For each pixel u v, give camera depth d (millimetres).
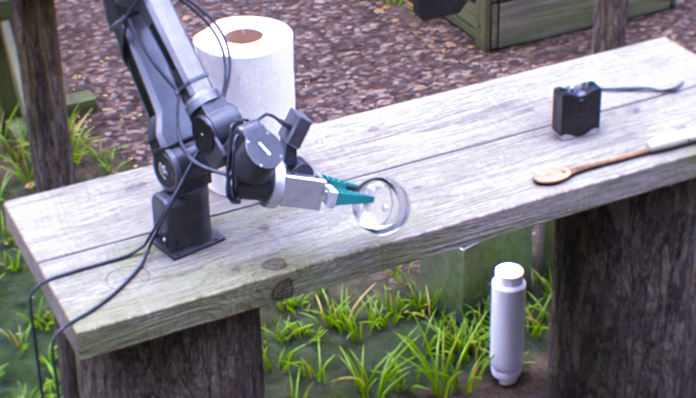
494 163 2441
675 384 2747
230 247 2230
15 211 2345
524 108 2618
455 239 2288
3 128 4099
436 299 3237
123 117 4171
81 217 2322
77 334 2045
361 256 2217
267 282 2156
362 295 3231
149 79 2169
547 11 4533
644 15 4718
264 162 2021
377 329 3213
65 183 2424
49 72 2335
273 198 2088
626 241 2595
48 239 2265
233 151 2036
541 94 2666
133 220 2309
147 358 2206
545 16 4537
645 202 2560
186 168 2166
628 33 4593
